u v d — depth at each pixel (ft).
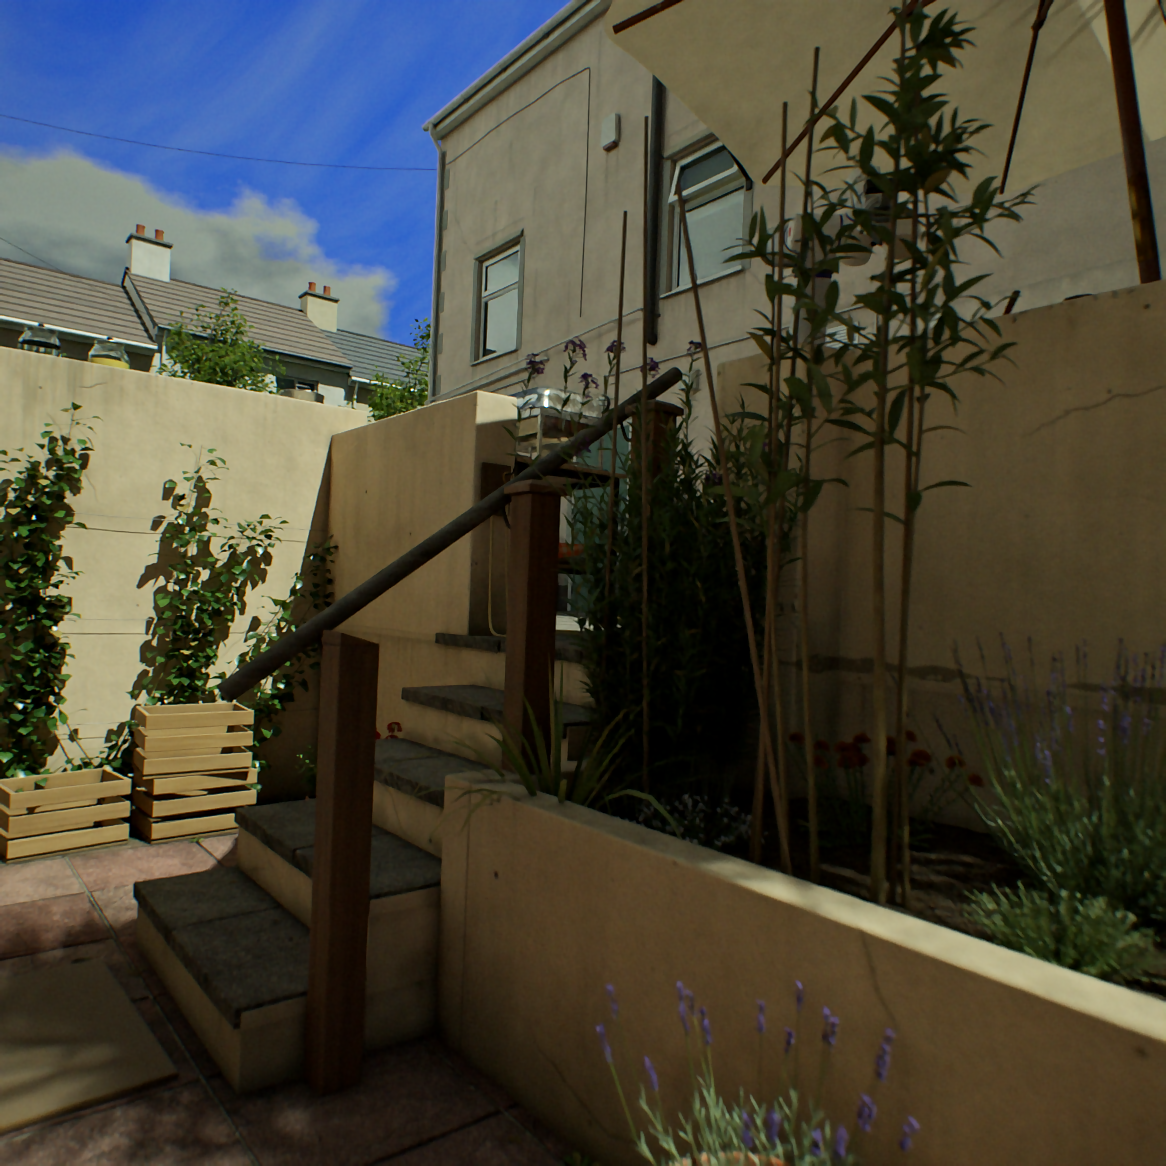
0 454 11.515
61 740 11.998
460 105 39.170
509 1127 5.621
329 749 5.989
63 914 8.899
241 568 13.082
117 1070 6.007
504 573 11.143
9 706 11.375
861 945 3.909
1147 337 5.880
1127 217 18.034
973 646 6.738
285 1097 5.857
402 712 12.030
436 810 7.567
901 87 4.944
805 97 10.848
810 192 5.254
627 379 30.189
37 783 11.385
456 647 10.965
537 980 5.787
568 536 32.420
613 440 6.623
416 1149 5.365
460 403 11.164
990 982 3.453
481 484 10.871
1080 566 6.149
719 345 26.805
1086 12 10.061
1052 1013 3.268
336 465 14.199
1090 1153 3.148
